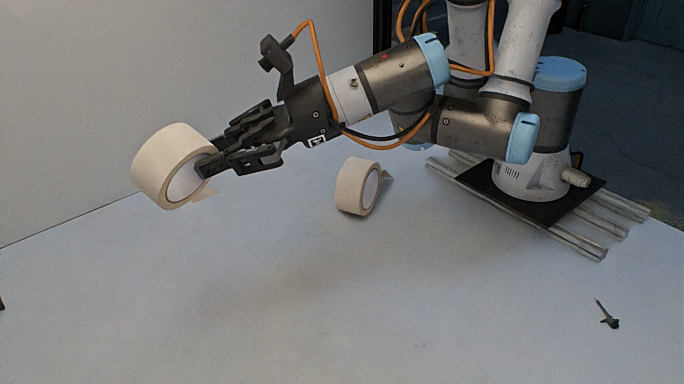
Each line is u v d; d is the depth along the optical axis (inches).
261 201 35.68
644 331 26.16
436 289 28.76
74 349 26.17
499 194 33.91
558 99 29.75
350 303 28.10
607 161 97.03
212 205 35.46
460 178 35.48
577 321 26.76
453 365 24.83
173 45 33.89
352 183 32.02
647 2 139.89
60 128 31.61
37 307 28.48
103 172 34.64
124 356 25.75
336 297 28.48
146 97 34.27
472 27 28.09
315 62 42.26
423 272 29.84
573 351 25.31
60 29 29.25
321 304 28.10
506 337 26.06
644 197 87.98
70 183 33.52
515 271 29.72
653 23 140.79
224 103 38.37
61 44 29.62
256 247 31.92
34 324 27.53
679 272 29.35
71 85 30.93
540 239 31.84
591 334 26.08
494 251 31.09
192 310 28.00
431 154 39.95
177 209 35.20
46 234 33.45
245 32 36.89
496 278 29.31
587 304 27.64
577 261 30.24
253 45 37.79
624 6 140.69
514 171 33.06
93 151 33.57
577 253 30.78
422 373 24.52
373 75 22.42
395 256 30.96
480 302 27.93
